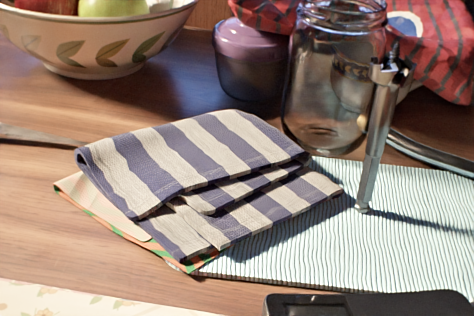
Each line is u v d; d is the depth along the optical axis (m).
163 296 0.422
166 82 0.671
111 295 0.418
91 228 0.471
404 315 0.405
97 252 0.450
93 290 0.420
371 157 0.478
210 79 0.686
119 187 0.491
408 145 0.579
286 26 0.566
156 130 0.535
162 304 0.416
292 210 0.486
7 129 0.554
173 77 0.682
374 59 0.447
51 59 0.619
